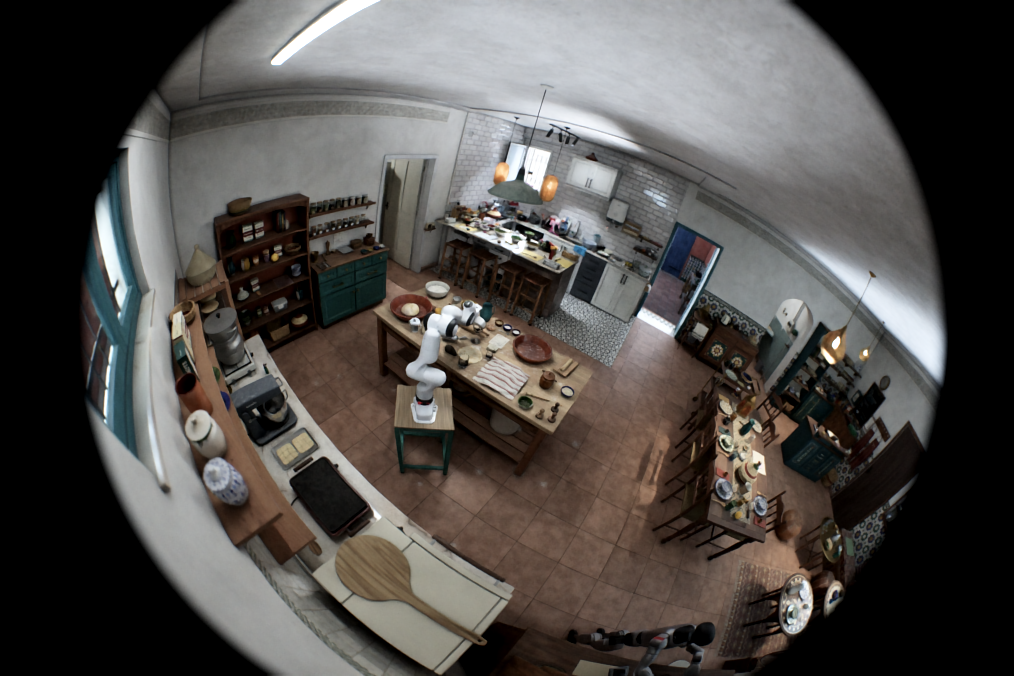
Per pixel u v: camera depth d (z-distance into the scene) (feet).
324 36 1.844
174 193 3.484
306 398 8.130
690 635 1.774
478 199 17.813
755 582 4.483
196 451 1.522
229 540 1.074
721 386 11.588
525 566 5.721
